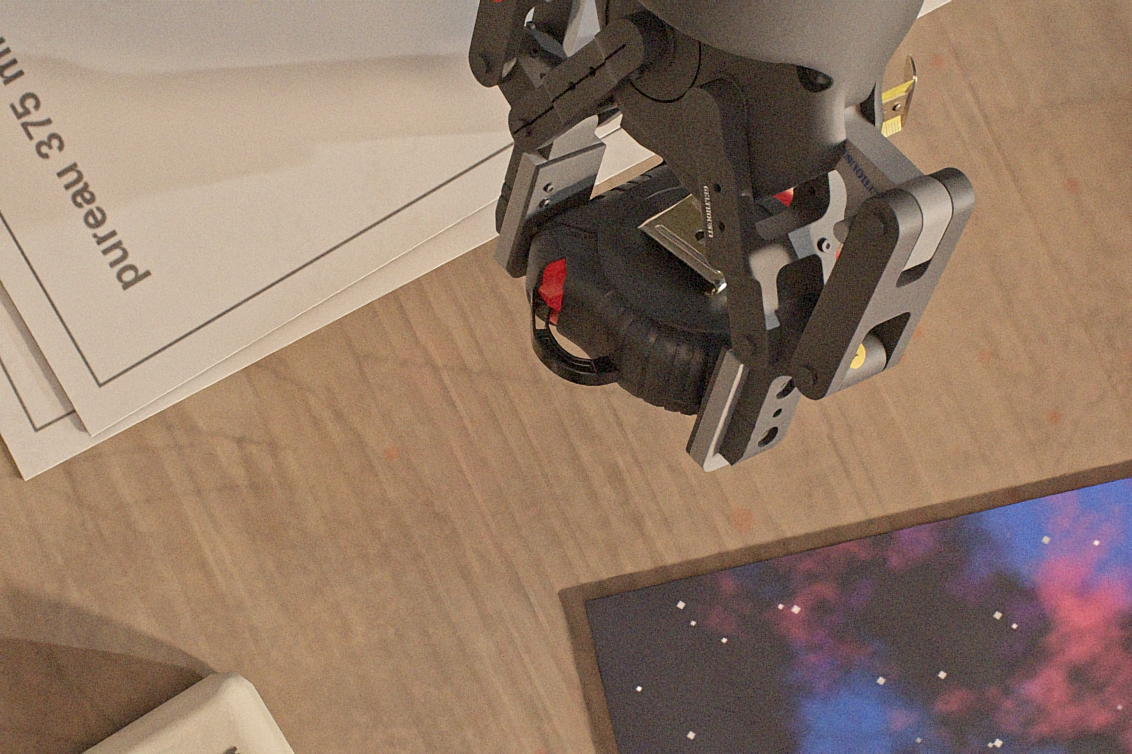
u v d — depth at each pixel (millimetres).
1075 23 851
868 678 843
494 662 846
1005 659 843
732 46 666
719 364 731
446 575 847
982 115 851
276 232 847
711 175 704
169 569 847
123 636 846
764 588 843
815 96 679
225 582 847
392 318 849
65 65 848
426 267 848
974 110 851
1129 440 848
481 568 847
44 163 847
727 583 843
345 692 846
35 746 845
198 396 848
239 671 846
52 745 845
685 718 842
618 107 733
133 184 847
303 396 848
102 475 848
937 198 676
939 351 849
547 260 765
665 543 847
